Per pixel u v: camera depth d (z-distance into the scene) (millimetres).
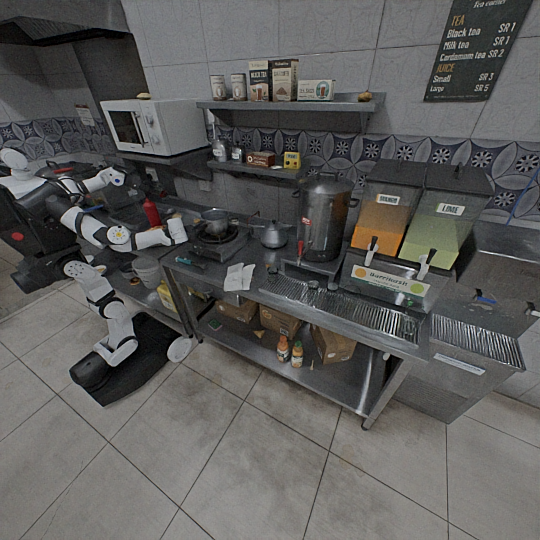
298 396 1629
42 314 2276
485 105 912
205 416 1543
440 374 1253
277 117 1303
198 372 1781
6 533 1153
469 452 1365
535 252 850
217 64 1297
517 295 893
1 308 2350
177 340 1773
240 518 1176
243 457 1368
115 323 1525
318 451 1383
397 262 947
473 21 811
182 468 1335
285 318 1637
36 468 1349
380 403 1214
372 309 1039
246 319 1846
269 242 1449
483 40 823
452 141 1015
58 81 1976
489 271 892
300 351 1479
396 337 924
